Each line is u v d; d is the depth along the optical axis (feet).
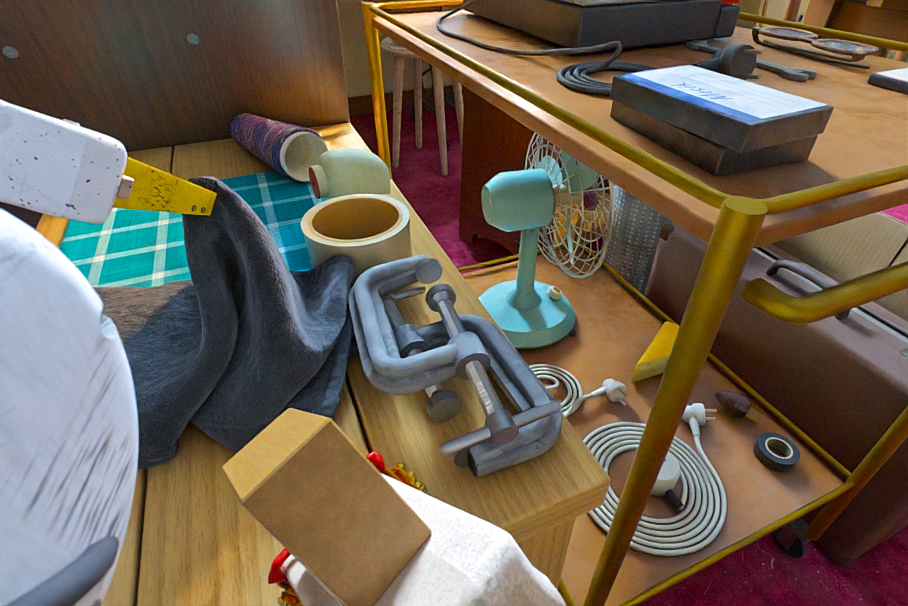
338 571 0.506
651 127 1.062
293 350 1.016
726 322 2.801
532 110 1.232
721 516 2.045
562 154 2.458
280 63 2.269
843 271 2.706
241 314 1.170
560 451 1.017
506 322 2.848
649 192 0.899
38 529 0.277
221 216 1.053
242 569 0.834
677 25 1.755
